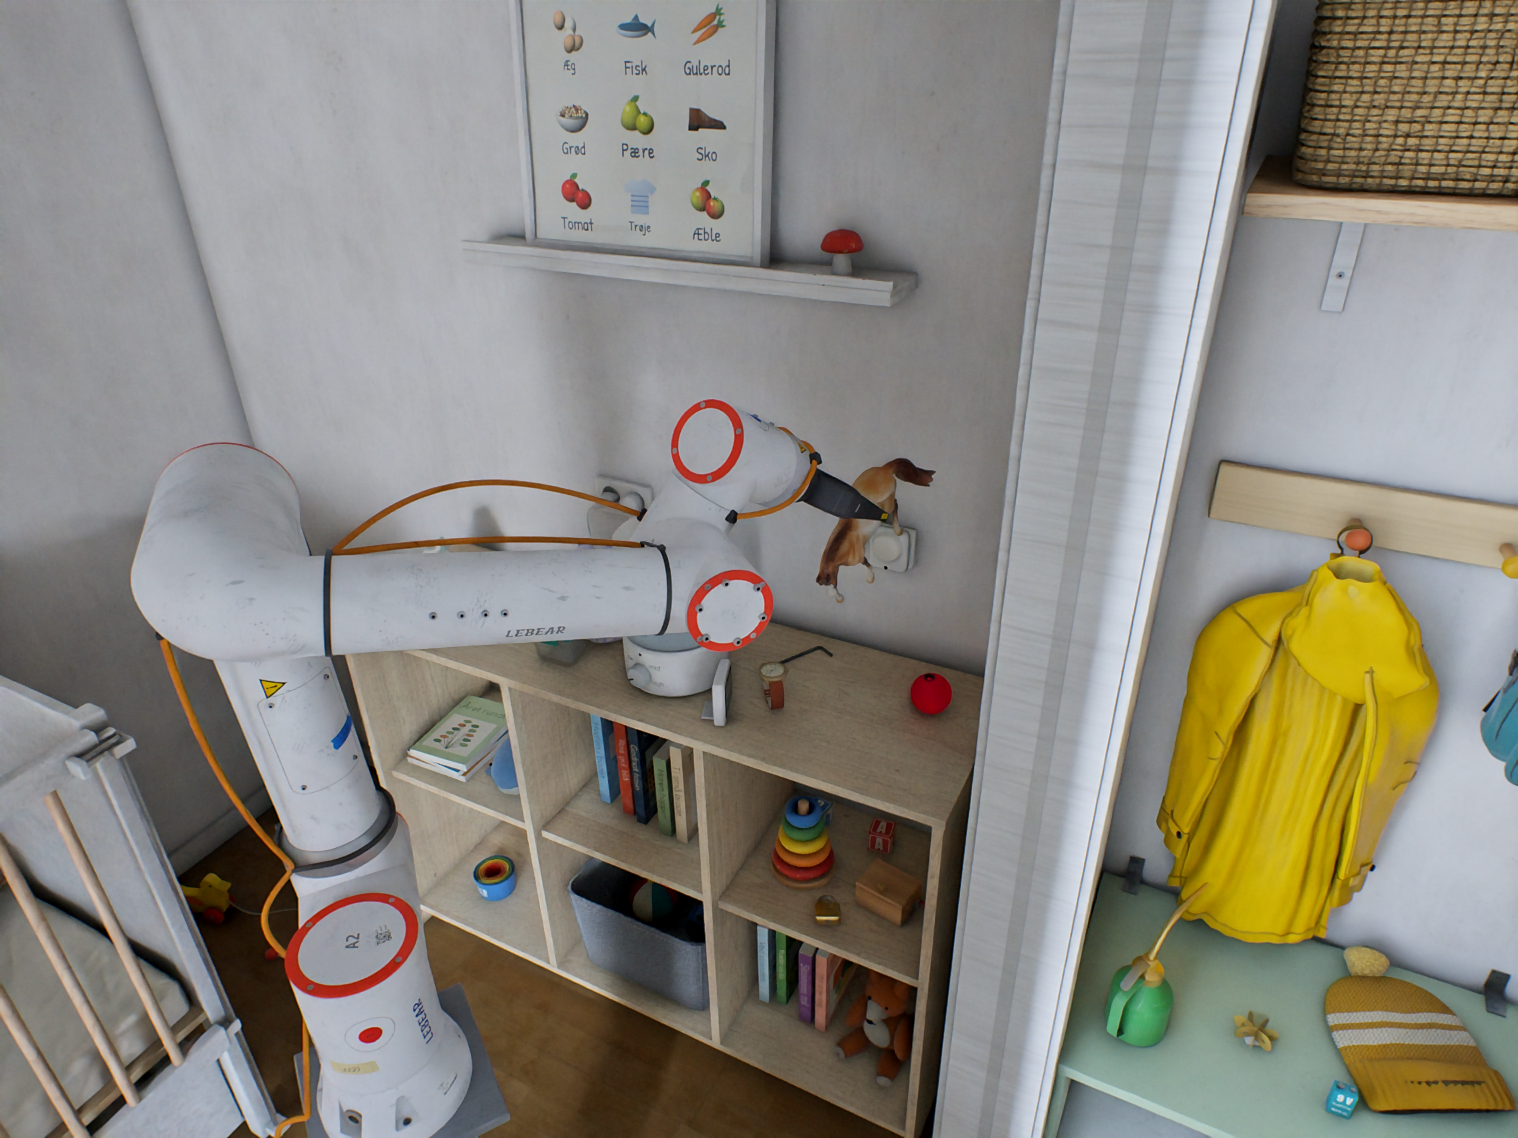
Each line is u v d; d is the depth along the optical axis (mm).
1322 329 1129
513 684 1564
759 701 1498
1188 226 771
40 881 1667
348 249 1787
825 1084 1696
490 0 1434
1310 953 1449
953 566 1494
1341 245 1081
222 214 1902
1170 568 1338
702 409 921
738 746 1407
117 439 1919
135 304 1895
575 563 812
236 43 1694
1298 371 1160
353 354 1905
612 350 1612
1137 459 870
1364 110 829
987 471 1399
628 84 1349
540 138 1444
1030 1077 1292
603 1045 1843
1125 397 851
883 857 1685
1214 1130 1230
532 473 1822
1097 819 1068
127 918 1541
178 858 2220
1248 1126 1229
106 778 1309
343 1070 918
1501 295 1039
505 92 1491
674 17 1285
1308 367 1153
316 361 1964
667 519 933
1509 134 796
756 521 1630
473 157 1570
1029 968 1206
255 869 2246
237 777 2332
